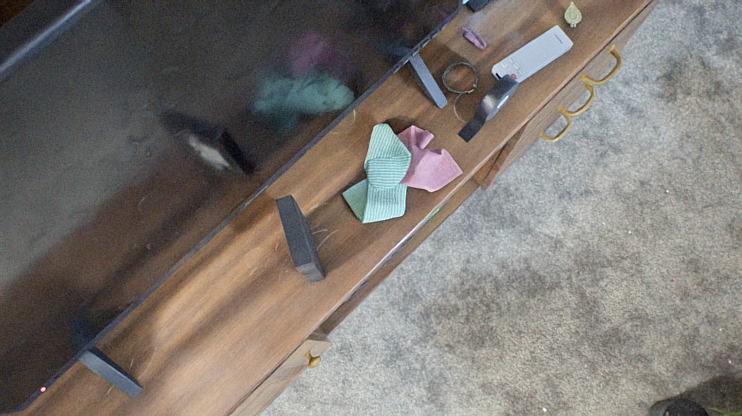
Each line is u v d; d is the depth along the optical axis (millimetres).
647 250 1581
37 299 659
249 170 841
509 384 1501
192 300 975
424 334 1537
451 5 962
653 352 1515
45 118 461
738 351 1511
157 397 937
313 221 1005
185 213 786
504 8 1101
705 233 1590
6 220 517
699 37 1736
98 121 512
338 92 875
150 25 472
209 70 581
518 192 1627
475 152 1031
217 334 960
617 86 1702
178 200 742
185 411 931
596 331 1530
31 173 496
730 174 1630
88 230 633
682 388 1492
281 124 806
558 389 1497
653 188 1624
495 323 1540
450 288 1565
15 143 456
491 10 1100
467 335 1534
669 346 1518
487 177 1463
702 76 1704
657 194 1620
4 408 812
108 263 725
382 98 1059
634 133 1664
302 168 1029
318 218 1006
